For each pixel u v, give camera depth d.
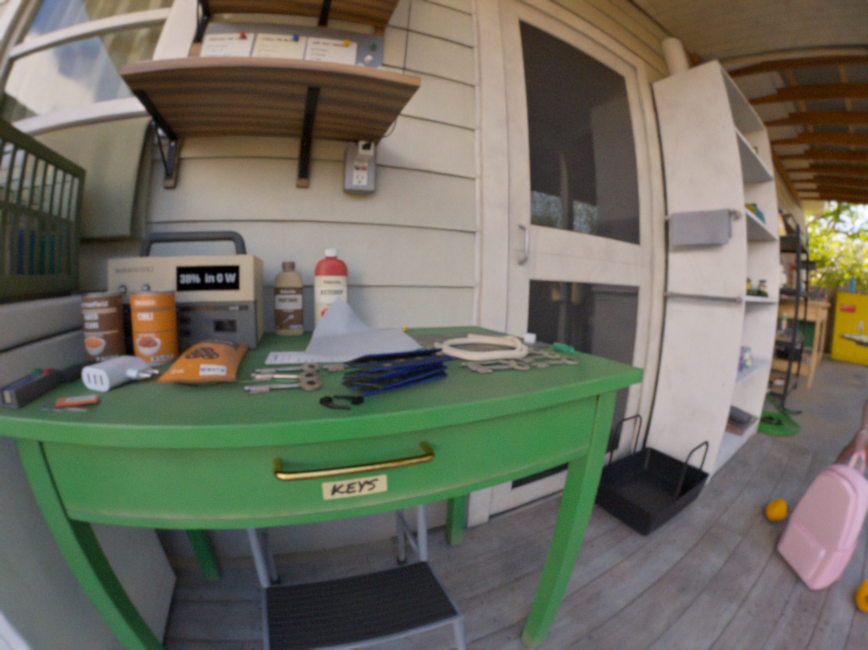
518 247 1.038
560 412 0.444
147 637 0.251
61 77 0.516
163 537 0.719
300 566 0.829
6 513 0.157
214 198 0.704
